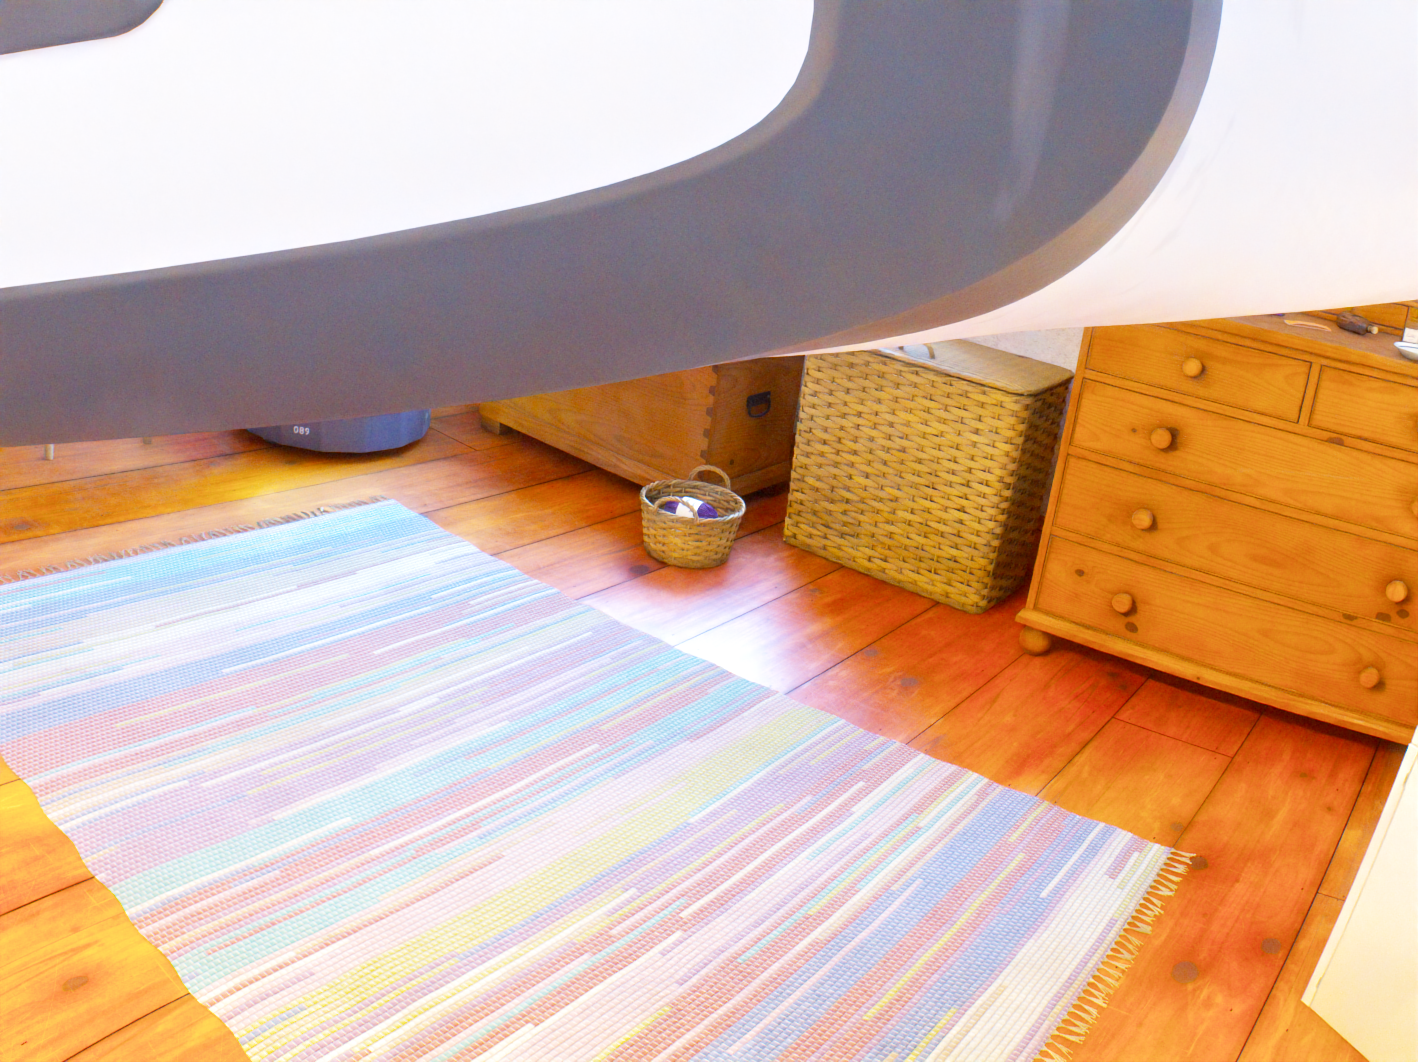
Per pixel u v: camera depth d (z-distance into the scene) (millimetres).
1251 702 2620
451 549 2781
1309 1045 1452
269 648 2125
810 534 3186
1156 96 91
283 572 2452
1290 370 2448
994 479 2904
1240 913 1799
